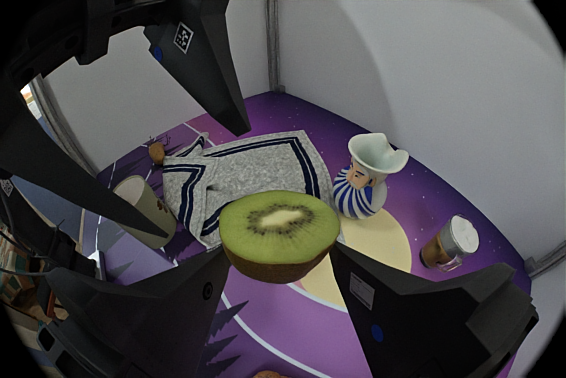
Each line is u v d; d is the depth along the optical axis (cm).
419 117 37.8
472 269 21.7
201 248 29.1
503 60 10.9
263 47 62.1
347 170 28.8
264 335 19.7
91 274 19.2
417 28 23.7
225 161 44.1
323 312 22.0
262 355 17.5
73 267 15.3
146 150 50.9
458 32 16.3
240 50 57.2
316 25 44.1
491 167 24.9
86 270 18.1
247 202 9.0
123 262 25.1
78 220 100.0
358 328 5.5
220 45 5.4
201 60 5.7
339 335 19.3
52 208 64.2
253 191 35.7
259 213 8.2
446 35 19.2
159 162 42.1
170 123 58.1
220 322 20.7
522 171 16.5
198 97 7.2
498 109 17.9
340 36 41.3
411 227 30.7
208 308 5.8
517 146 16.3
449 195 35.6
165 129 57.9
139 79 39.6
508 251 20.8
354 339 18.5
